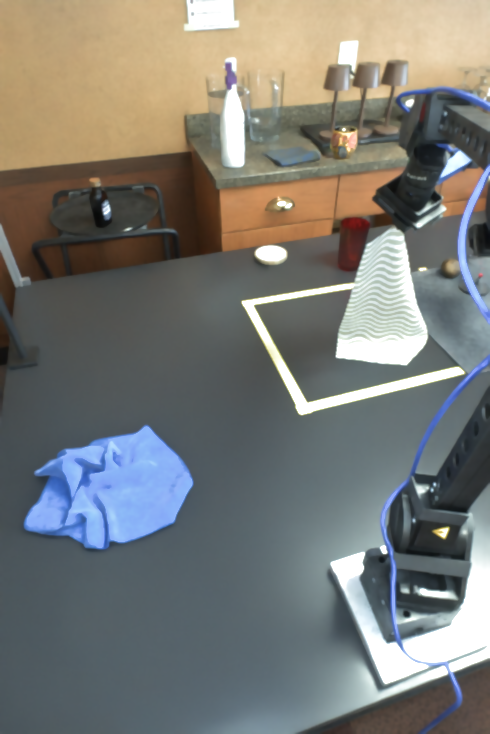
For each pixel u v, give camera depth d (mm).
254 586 675
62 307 1212
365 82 1480
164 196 1824
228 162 1425
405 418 911
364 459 839
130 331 1131
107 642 623
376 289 965
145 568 697
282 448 860
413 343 1073
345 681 586
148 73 1542
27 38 1400
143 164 1720
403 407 933
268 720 558
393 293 968
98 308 1206
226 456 849
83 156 1652
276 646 617
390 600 534
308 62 1651
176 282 1295
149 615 648
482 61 1816
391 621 568
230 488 798
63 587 678
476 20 1711
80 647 619
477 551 709
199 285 1282
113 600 663
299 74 1668
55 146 1608
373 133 1634
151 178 1763
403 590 552
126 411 935
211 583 679
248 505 773
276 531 738
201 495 789
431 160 699
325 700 572
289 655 609
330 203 1537
